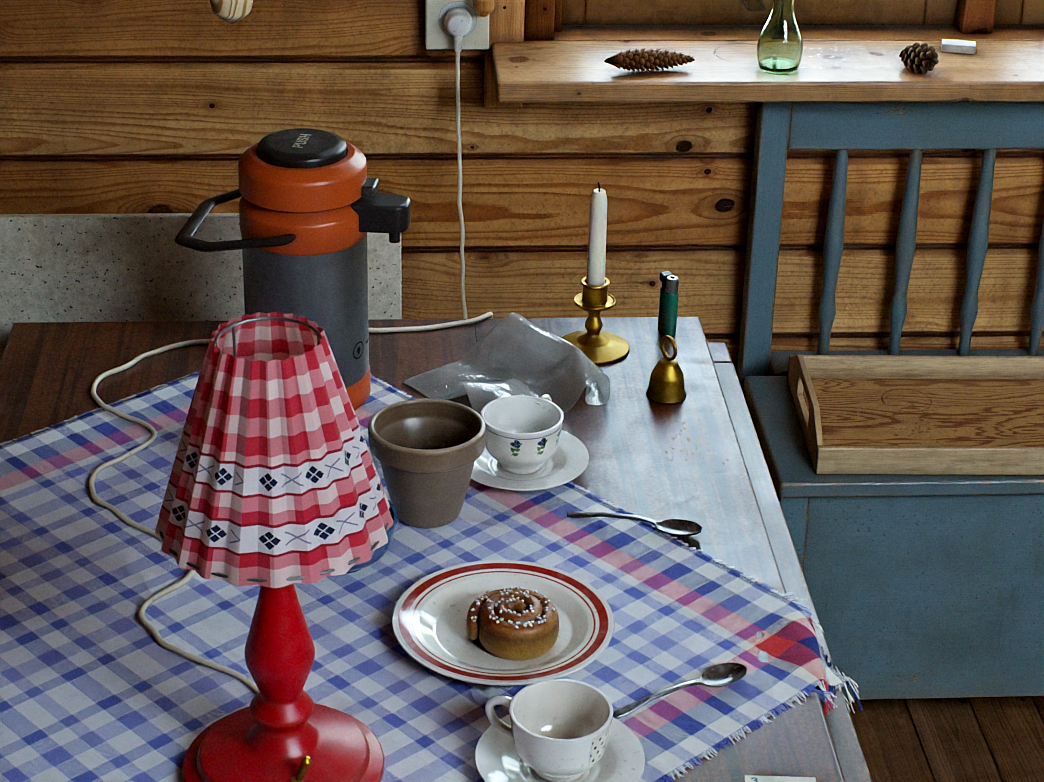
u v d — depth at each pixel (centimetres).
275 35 286.6
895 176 301.9
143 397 232.7
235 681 186.8
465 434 211.4
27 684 185.7
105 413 229.3
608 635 191.2
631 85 275.0
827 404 295.4
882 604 289.7
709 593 200.8
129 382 235.9
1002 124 294.0
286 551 156.8
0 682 185.9
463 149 295.8
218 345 160.4
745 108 295.7
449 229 301.3
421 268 303.7
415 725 181.7
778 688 187.6
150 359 240.9
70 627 193.6
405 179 297.4
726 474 220.8
